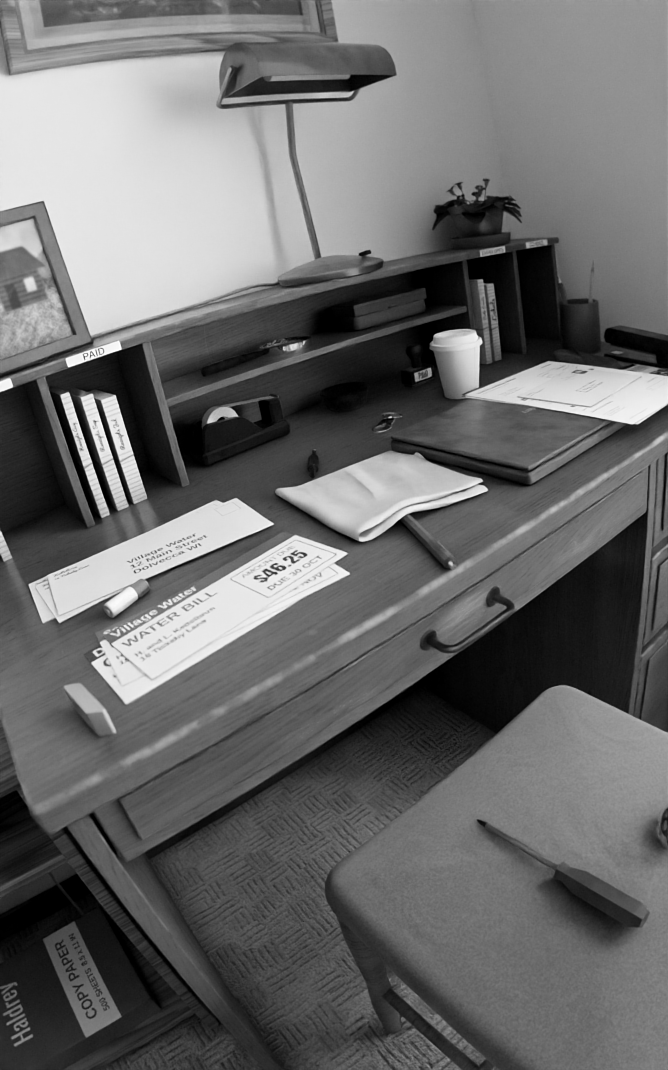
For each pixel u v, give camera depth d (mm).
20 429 802
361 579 542
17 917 1012
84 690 432
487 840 584
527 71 1026
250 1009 854
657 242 997
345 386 1048
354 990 861
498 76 1082
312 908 1015
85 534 755
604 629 933
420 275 1097
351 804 1218
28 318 692
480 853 572
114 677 476
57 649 529
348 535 606
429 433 770
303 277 873
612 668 948
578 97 974
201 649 491
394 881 568
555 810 594
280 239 973
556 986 434
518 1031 411
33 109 695
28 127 701
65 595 609
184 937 657
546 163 1104
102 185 787
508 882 534
